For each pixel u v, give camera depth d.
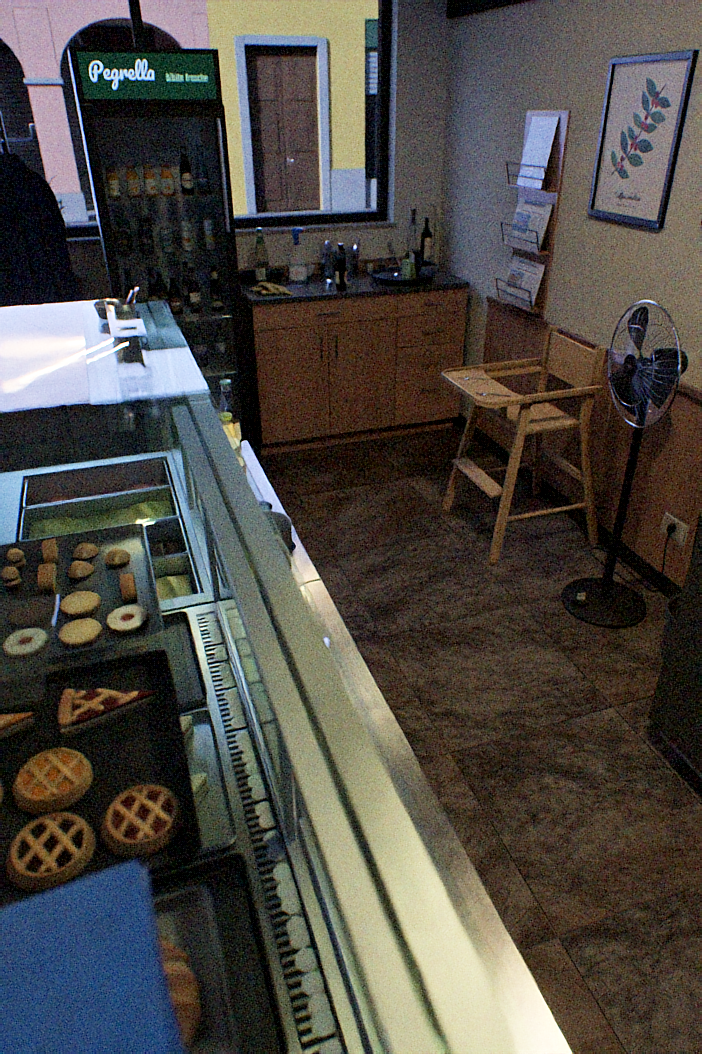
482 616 2.833
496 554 3.132
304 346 3.843
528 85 3.258
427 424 4.412
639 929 1.761
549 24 3.051
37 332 1.540
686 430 2.683
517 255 3.549
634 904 1.816
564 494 3.519
